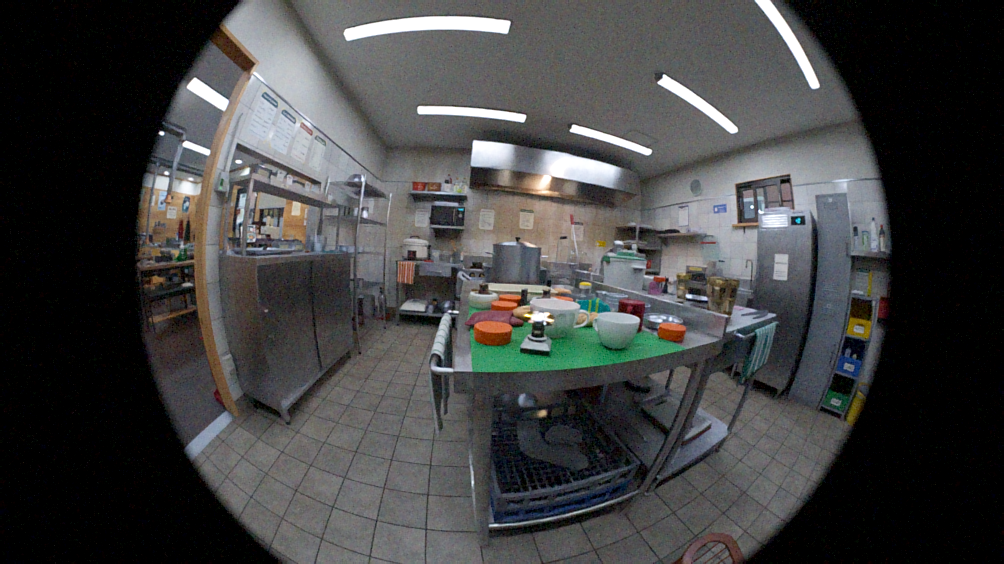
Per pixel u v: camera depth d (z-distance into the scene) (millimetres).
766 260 1271
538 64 1528
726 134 1717
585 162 3062
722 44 655
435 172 3434
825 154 580
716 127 1688
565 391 1720
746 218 1945
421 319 3331
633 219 4080
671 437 508
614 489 589
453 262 2994
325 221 1860
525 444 805
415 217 3416
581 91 1837
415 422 1173
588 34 1088
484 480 393
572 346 495
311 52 835
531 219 3734
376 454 818
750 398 1088
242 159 2190
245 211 625
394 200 3339
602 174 3116
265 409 704
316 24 626
